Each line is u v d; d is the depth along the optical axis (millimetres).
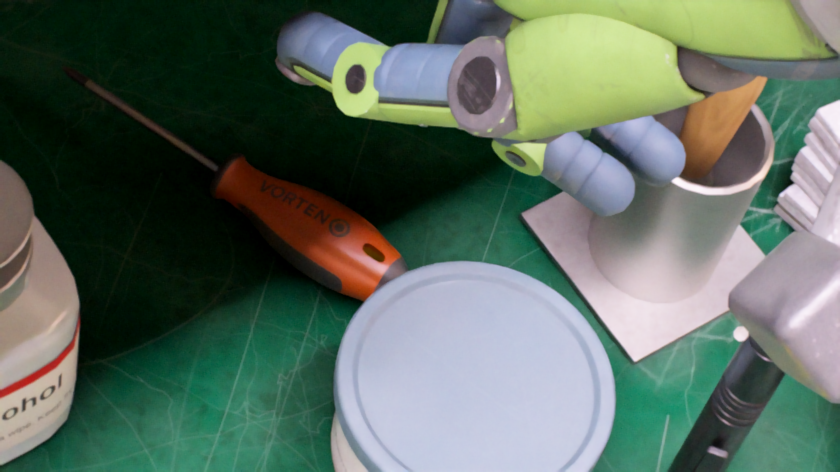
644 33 422
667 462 745
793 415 763
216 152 783
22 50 793
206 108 793
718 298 781
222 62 805
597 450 687
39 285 655
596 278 777
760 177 724
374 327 700
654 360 766
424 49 481
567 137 531
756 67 409
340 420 686
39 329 653
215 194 759
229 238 765
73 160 771
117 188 768
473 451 682
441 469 677
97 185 768
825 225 341
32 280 654
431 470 676
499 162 801
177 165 777
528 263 779
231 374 736
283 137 791
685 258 751
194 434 722
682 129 728
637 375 762
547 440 689
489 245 781
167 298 748
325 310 755
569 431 692
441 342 701
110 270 750
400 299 707
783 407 764
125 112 771
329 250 741
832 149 777
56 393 685
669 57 421
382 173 790
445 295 711
